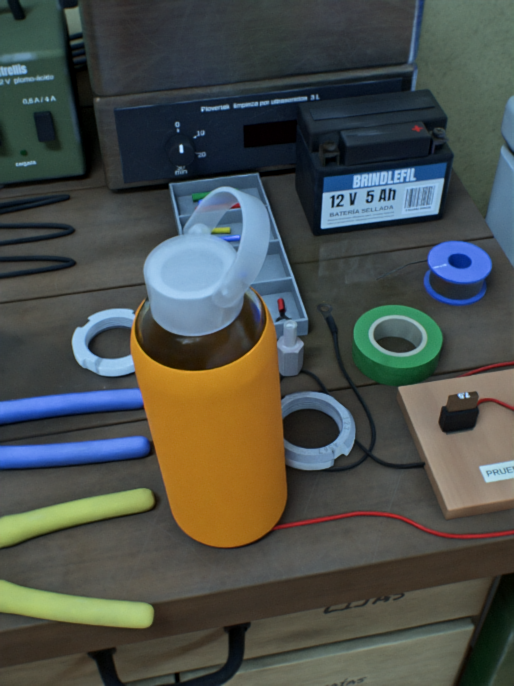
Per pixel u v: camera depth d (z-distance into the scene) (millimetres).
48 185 769
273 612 526
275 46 681
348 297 665
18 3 710
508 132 978
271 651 689
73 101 716
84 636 502
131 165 731
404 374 594
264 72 695
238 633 634
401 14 682
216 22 658
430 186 701
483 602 701
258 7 656
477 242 711
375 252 704
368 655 731
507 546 524
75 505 519
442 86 1107
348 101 702
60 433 576
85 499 524
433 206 717
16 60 680
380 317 623
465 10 1037
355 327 616
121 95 688
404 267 690
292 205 747
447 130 1157
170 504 513
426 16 1033
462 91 1118
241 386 406
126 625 474
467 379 590
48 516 514
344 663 733
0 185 769
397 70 718
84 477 551
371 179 684
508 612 700
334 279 679
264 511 495
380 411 587
